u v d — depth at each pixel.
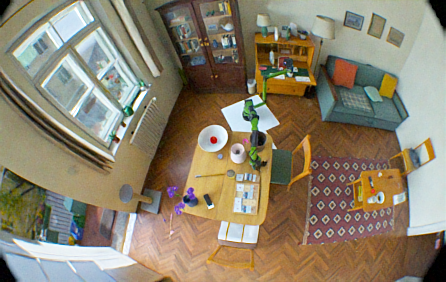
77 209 1.929
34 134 0.605
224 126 2.547
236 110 1.794
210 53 2.159
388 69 1.414
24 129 0.491
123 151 1.831
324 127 2.141
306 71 1.850
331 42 1.674
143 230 1.871
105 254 1.356
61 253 0.680
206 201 1.247
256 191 1.215
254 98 1.837
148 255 1.644
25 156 0.500
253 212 1.129
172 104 2.978
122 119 1.937
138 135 1.939
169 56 2.613
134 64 1.854
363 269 0.825
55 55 0.732
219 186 1.316
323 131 2.112
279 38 1.748
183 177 2.227
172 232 1.803
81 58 1.059
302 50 1.984
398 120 1.368
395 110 1.441
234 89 2.777
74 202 1.892
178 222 1.880
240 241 1.226
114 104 1.716
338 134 2.016
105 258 1.218
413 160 0.905
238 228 1.308
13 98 0.296
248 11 1.698
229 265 0.859
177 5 1.477
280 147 2.156
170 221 1.902
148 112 2.127
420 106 0.848
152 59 1.902
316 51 1.939
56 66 0.779
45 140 0.732
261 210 1.135
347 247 1.145
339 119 1.984
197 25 1.739
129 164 1.950
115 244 1.764
